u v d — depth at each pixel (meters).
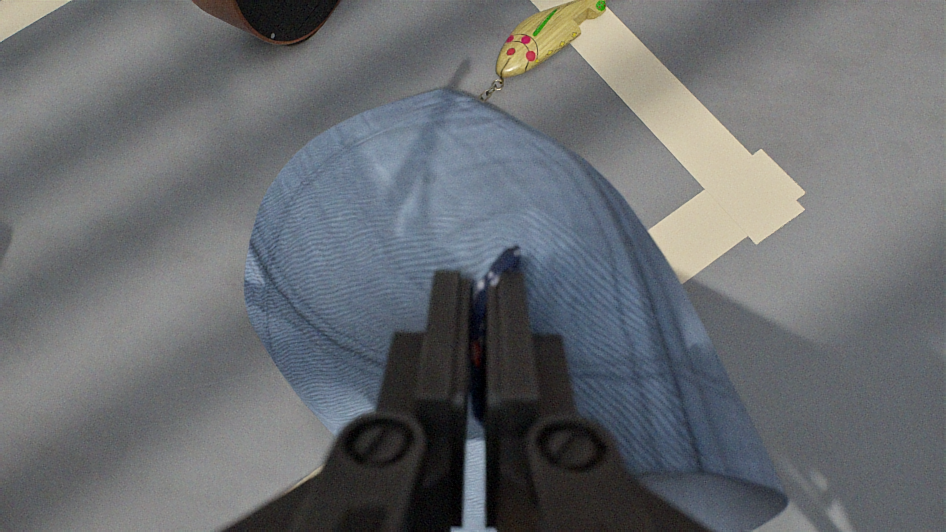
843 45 0.320
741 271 0.288
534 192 0.132
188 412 0.292
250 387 0.293
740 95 0.316
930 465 0.255
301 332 0.206
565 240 0.125
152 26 0.367
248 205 0.323
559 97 0.326
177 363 0.300
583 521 0.068
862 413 0.264
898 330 0.273
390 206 0.158
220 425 0.288
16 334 0.313
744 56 0.323
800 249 0.289
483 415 0.128
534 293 0.124
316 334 0.198
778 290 0.284
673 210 0.300
